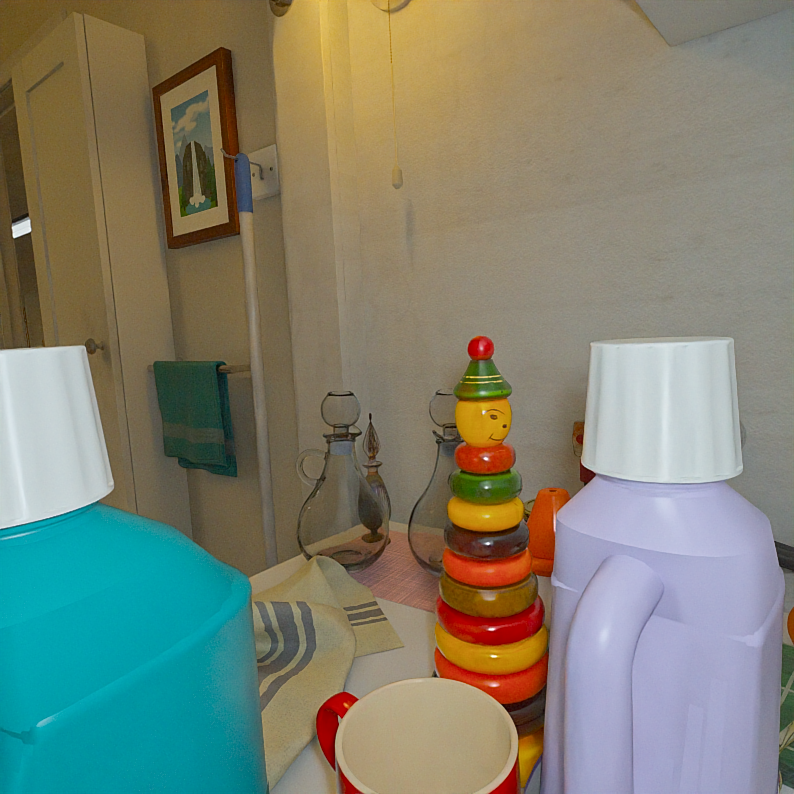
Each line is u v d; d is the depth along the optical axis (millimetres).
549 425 748
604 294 682
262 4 988
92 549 187
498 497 355
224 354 1190
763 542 215
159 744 194
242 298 1127
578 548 240
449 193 800
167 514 1312
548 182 708
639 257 652
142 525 213
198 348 1249
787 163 556
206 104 1092
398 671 476
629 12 627
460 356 822
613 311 678
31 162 1337
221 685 219
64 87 1202
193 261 1219
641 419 216
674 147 616
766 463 598
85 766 173
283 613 495
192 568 215
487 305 784
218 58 1046
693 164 606
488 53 737
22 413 172
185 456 1199
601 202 671
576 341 711
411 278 860
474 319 799
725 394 213
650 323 653
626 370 218
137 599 189
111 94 1182
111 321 1200
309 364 939
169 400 1203
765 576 216
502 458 357
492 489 354
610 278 675
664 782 216
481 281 785
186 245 1207
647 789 218
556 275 716
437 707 316
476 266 787
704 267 612
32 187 1351
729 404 214
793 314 568
